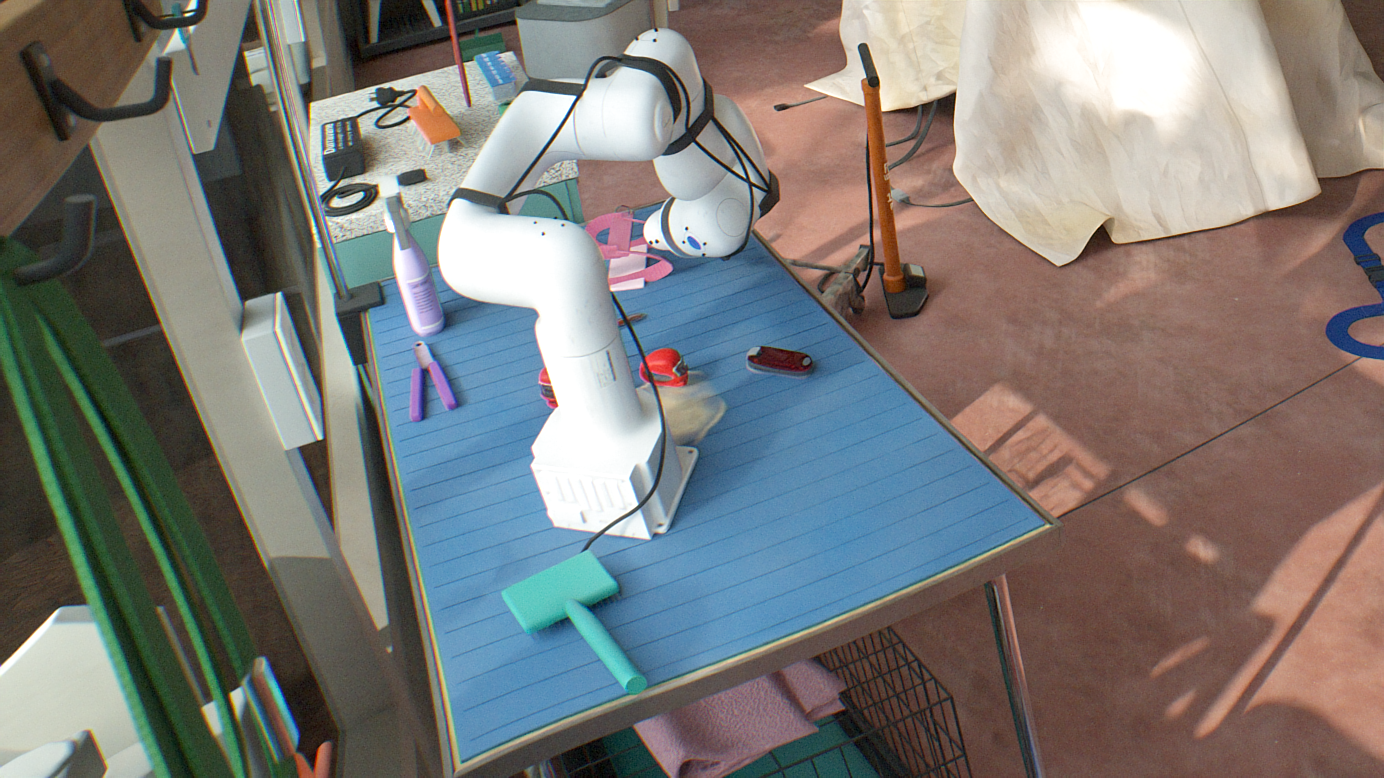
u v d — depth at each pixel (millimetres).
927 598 916
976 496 1031
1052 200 3306
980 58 3220
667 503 966
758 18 4932
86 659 519
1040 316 2780
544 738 701
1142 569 1964
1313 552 1991
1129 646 1780
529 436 1058
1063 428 2368
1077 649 1773
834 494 1023
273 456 786
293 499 801
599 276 930
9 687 472
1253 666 1728
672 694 769
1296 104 3636
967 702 1648
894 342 2667
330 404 1316
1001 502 1022
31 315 337
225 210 1005
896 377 1214
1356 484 2169
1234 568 1961
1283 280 2914
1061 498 2155
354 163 1432
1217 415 2402
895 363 2586
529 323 1265
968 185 3317
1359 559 1965
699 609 860
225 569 693
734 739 1017
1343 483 2174
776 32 4756
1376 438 2303
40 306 344
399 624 1026
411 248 1193
